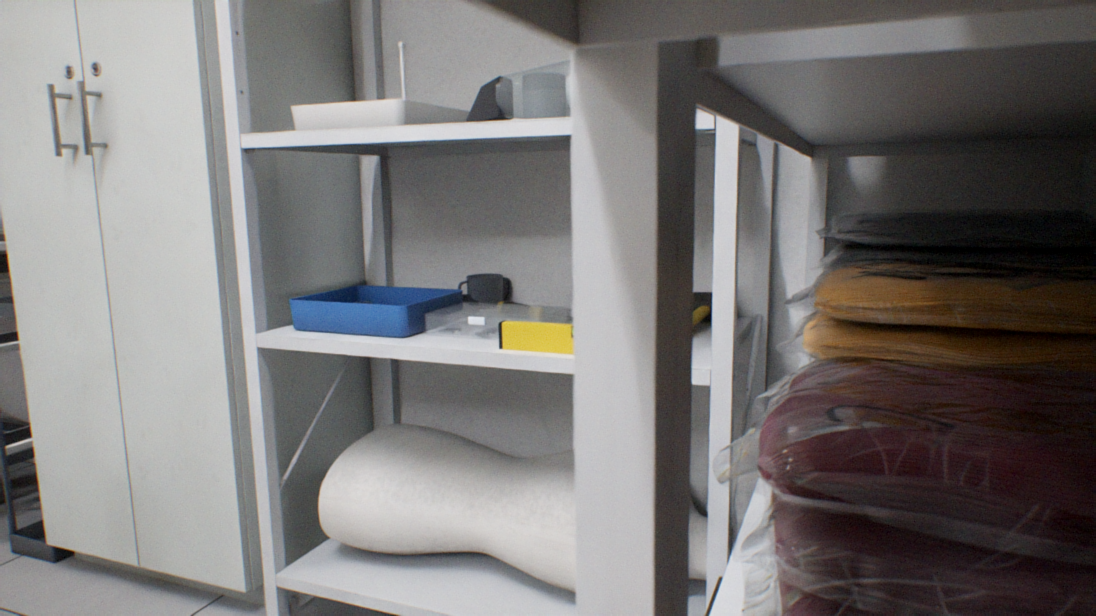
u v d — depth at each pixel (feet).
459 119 4.752
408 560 4.966
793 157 4.624
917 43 0.860
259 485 4.736
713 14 0.737
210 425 4.820
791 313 4.777
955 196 4.326
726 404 3.516
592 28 0.784
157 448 5.042
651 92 0.786
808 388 1.684
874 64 1.402
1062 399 1.558
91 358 5.148
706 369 3.526
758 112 2.134
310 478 5.473
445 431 5.480
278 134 4.245
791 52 0.912
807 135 3.457
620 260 0.828
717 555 3.653
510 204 5.396
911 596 1.305
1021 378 1.723
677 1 0.748
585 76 0.810
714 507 3.619
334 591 4.639
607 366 0.854
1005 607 1.224
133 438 5.117
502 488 4.651
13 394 7.913
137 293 4.879
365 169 5.813
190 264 4.663
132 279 4.876
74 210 4.979
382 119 4.210
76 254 5.039
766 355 4.791
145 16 4.481
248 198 4.442
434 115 4.476
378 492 4.723
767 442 1.483
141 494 5.177
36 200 5.104
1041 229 3.167
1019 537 1.242
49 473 5.524
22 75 4.961
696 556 4.338
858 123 2.797
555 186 5.244
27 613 5.115
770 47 0.920
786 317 4.792
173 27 4.414
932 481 1.286
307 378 5.389
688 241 0.957
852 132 3.294
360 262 5.893
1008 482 1.263
